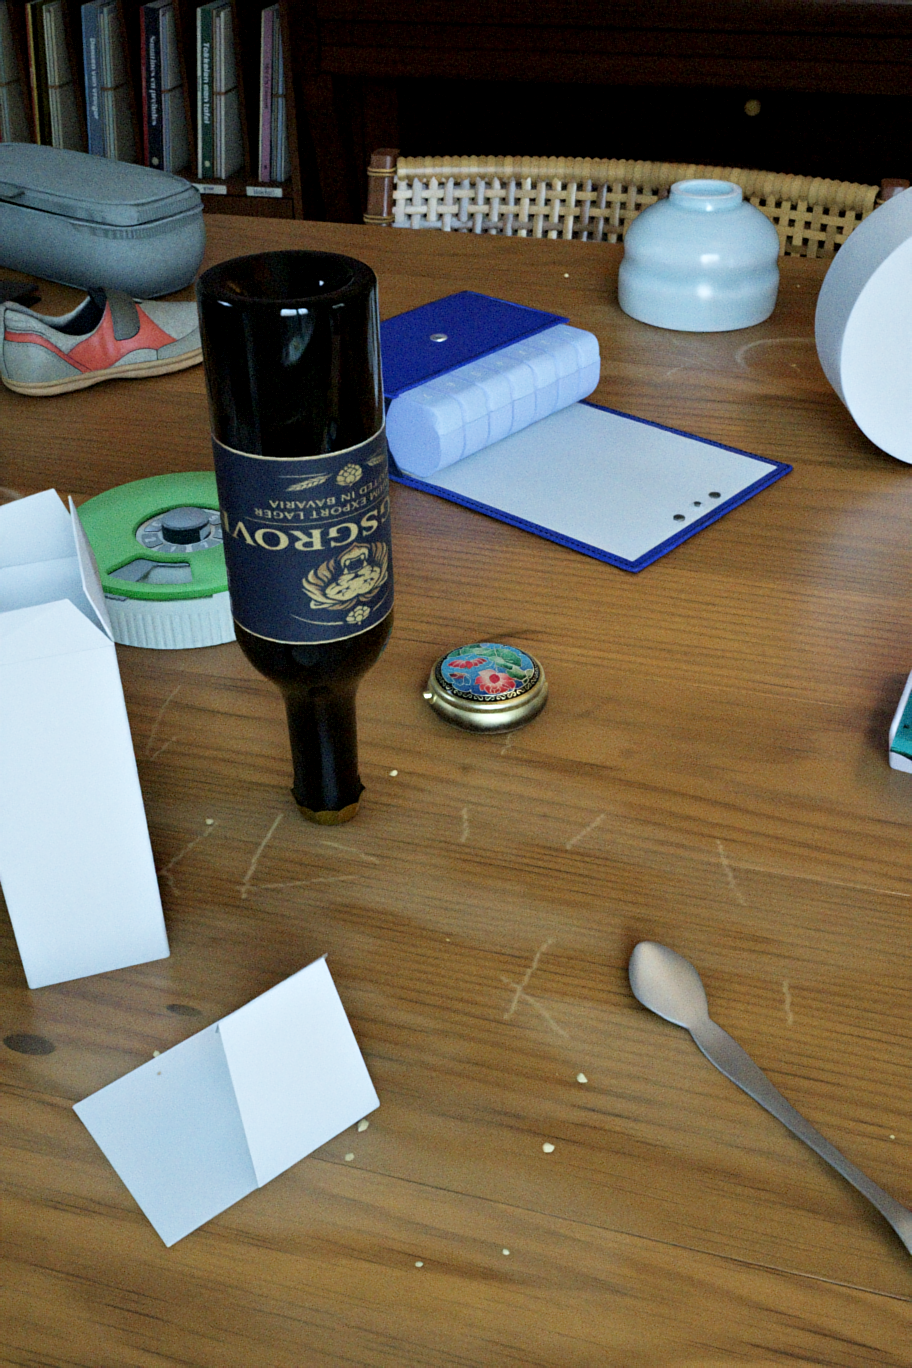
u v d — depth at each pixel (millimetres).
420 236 1095
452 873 479
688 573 649
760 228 897
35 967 431
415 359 742
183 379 853
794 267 1021
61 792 399
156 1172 378
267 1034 372
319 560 419
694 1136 388
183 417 805
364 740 543
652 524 684
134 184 954
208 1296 349
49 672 376
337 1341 339
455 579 646
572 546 666
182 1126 391
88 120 2672
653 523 684
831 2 1998
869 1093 399
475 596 633
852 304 686
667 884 473
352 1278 353
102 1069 409
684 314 904
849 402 713
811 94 2334
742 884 473
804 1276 352
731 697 565
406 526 691
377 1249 360
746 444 767
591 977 438
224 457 409
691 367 861
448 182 1159
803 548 668
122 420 802
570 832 496
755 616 617
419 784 520
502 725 539
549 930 455
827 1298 347
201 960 446
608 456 749
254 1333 341
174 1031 421
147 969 443
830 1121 391
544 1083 403
